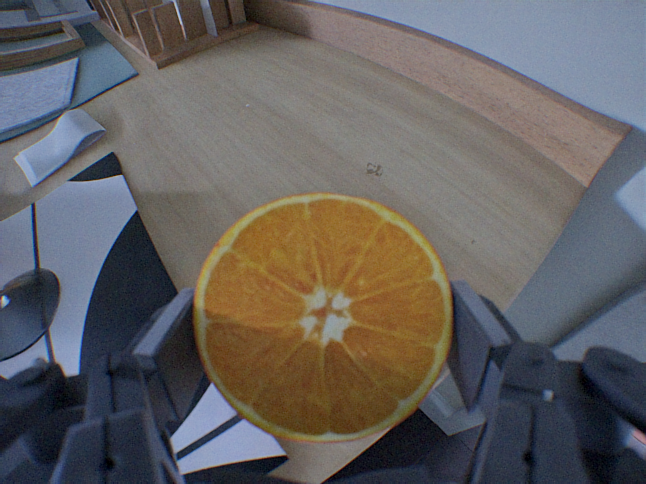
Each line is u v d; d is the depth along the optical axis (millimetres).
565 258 300
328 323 87
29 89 420
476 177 225
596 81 190
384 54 328
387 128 263
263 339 86
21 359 155
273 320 88
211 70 365
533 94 217
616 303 248
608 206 229
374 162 238
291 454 130
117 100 353
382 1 307
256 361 84
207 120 290
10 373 150
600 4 171
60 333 164
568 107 201
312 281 92
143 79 383
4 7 801
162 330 77
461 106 284
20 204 249
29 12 793
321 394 80
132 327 167
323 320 88
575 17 182
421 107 282
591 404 50
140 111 322
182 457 126
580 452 53
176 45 419
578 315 313
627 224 221
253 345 86
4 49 595
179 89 342
